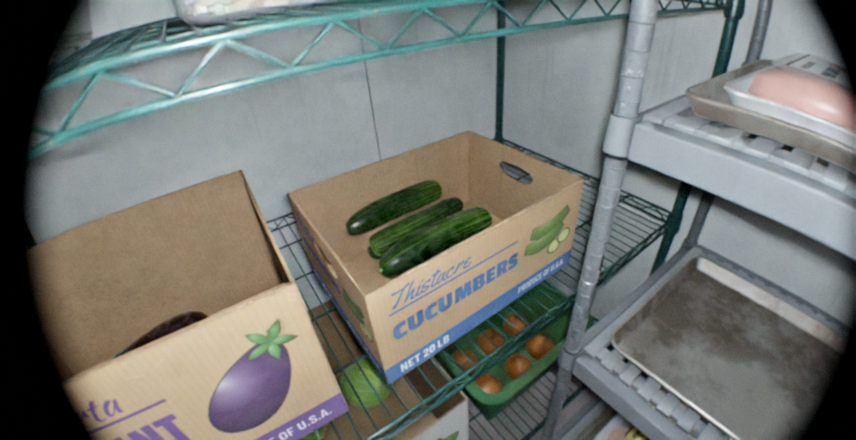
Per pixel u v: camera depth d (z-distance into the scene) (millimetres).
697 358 558
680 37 688
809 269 625
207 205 532
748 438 439
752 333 583
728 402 489
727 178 304
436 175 774
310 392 411
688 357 561
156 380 290
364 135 937
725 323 608
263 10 327
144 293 524
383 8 227
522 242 549
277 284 663
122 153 635
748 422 458
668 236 814
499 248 518
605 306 1141
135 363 273
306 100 813
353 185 662
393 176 707
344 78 842
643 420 499
